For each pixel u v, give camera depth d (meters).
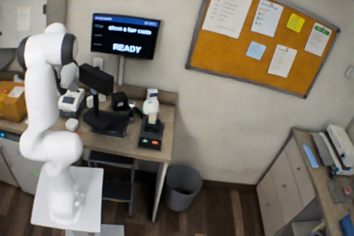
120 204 1.893
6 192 1.519
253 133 1.820
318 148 1.572
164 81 1.483
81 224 0.823
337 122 1.763
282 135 1.846
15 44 0.933
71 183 0.814
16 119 1.078
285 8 1.131
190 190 2.106
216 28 1.231
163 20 1.201
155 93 1.420
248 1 1.114
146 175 2.147
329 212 1.211
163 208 1.986
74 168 1.010
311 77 1.453
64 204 0.782
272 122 1.747
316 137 1.662
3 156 1.181
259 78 1.466
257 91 1.552
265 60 1.375
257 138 1.860
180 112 1.660
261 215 2.169
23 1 0.770
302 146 1.630
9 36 0.887
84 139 1.173
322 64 1.369
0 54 1.016
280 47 1.309
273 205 1.886
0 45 0.908
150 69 1.417
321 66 1.380
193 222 1.956
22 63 0.492
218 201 2.186
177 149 1.918
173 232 1.836
